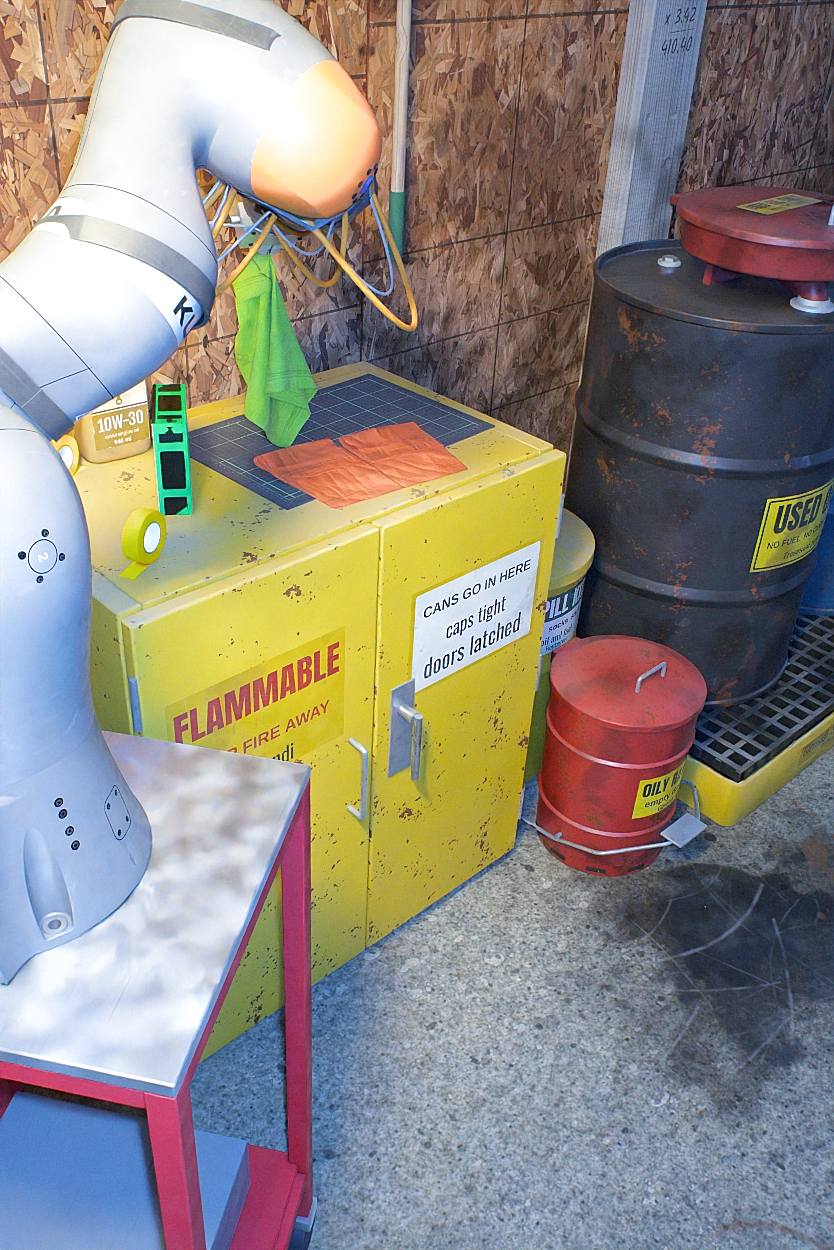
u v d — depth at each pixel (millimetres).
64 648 835
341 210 957
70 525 796
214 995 918
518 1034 1965
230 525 1543
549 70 2282
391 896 2030
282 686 1568
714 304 2158
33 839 912
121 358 846
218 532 1525
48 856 927
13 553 759
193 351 1988
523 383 2670
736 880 2296
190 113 864
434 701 1848
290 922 1253
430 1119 1822
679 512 2268
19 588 770
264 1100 1837
